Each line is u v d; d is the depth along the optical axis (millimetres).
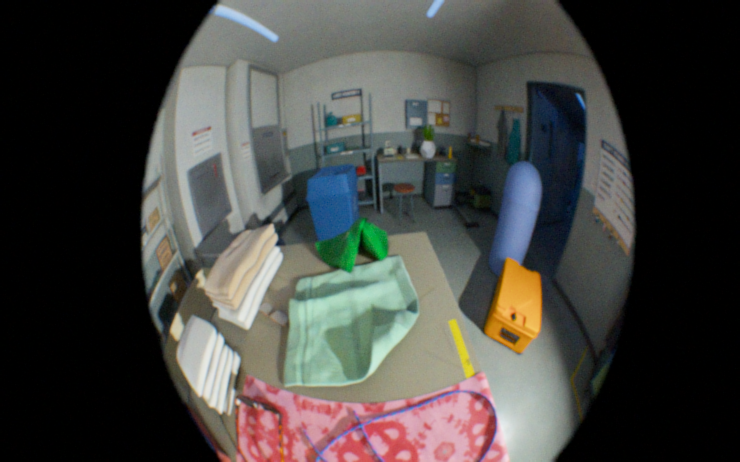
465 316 1226
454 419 173
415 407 202
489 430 130
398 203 3097
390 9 1000
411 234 639
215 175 990
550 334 779
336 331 330
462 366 253
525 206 1101
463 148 2972
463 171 3181
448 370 253
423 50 2035
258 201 1760
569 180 1759
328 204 1546
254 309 327
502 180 2262
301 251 574
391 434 168
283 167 2424
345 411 198
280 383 212
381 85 2378
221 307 256
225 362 158
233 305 255
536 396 459
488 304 1271
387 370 268
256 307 337
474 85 2402
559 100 1367
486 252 1853
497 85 1817
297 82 2102
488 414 157
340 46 1736
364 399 221
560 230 2049
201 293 424
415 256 537
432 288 427
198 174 693
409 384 243
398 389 236
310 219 2769
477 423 152
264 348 264
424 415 191
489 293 1366
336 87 2294
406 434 166
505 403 566
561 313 860
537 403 409
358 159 2900
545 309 1003
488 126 2380
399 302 393
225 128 1082
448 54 2019
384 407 209
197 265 763
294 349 277
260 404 141
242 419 99
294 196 2955
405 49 2054
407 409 201
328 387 232
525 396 520
